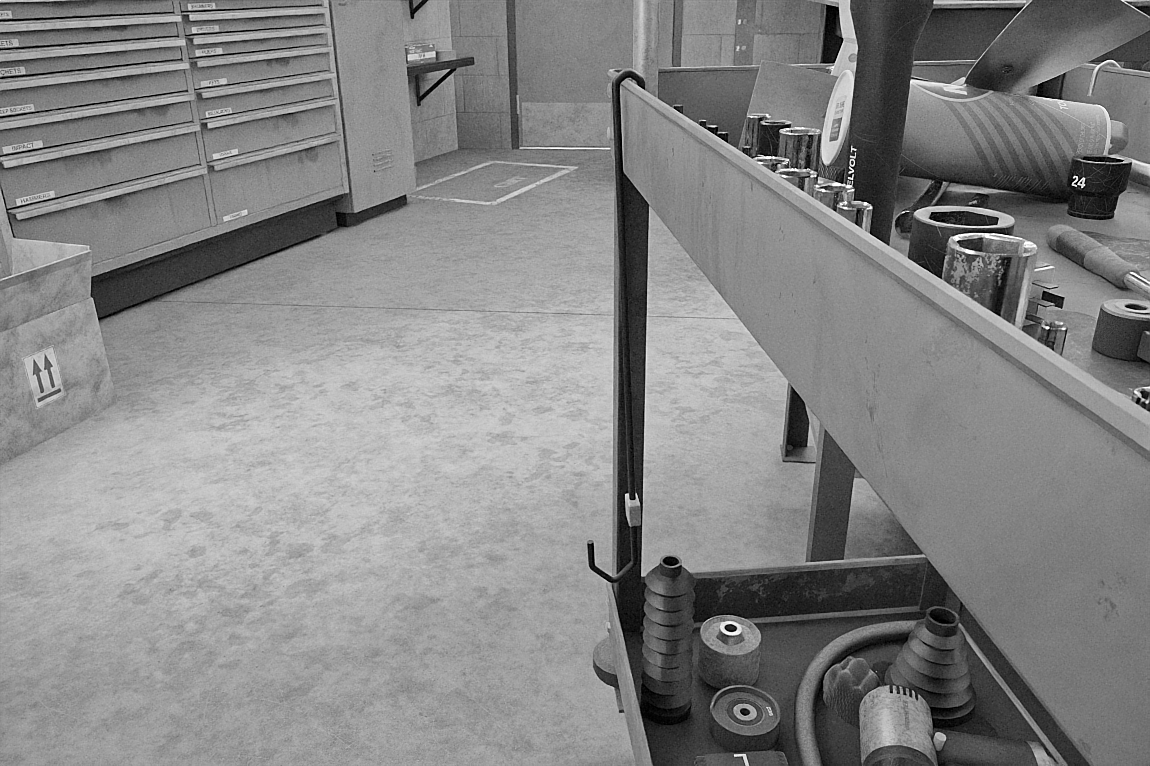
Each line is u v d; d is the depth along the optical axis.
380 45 3.572
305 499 1.720
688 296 2.780
